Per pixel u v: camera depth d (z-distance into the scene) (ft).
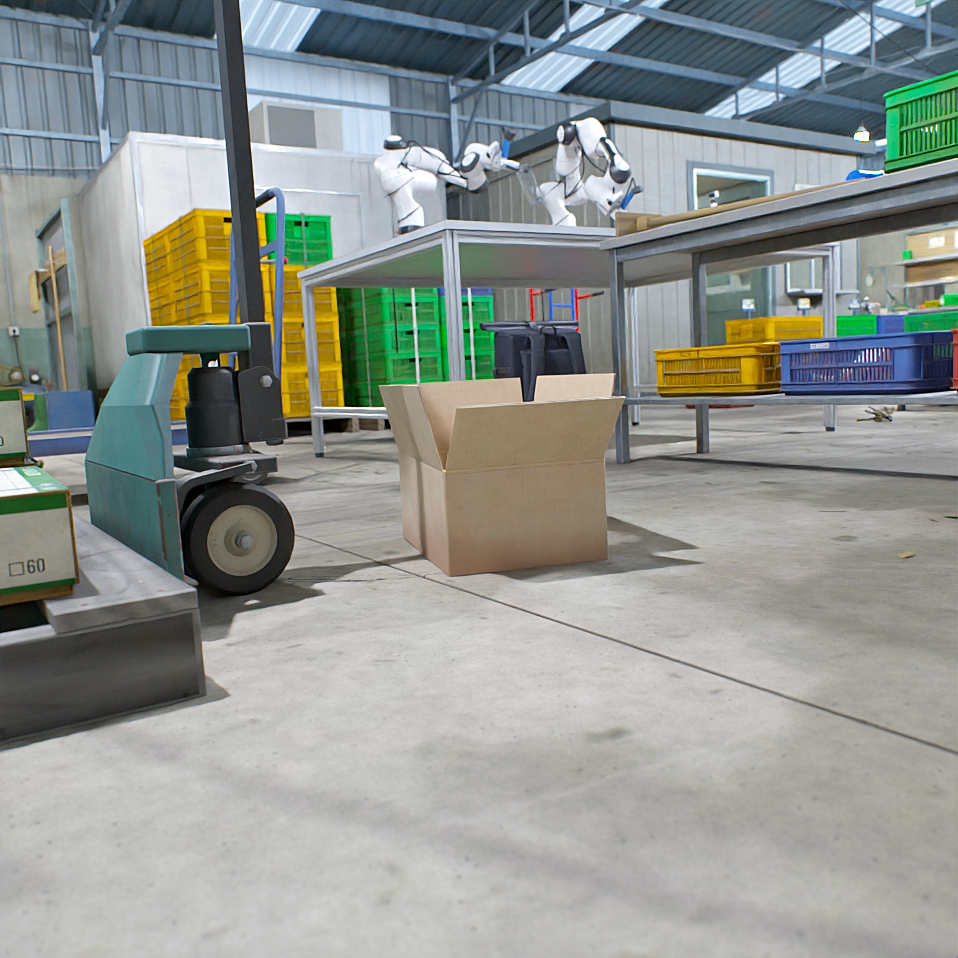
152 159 24.207
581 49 38.470
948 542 4.984
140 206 24.119
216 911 1.850
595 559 5.000
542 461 4.845
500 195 30.015
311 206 26.422
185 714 2.981
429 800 2.284
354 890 1.899
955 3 40.185
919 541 5.050
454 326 9.207
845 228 8.660
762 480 7.918
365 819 2.203
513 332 9.556
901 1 39.079
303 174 26.533
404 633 3.786
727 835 2.038
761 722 2.660
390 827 2.157
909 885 1.810
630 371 15.909
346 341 20.309
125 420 4.261
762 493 7.158
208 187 25.063
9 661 2.798
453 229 9.110
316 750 2.632
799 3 37.994
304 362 17.637
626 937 1.694
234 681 3.288
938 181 6.594
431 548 5.163
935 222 7.918
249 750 2.658
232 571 4.571
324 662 3.453
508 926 1.747
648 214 9.671
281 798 2.339
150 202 24.256
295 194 26.132
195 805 2.326
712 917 1.741
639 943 1.675
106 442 4.646
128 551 3.918
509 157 28.765
